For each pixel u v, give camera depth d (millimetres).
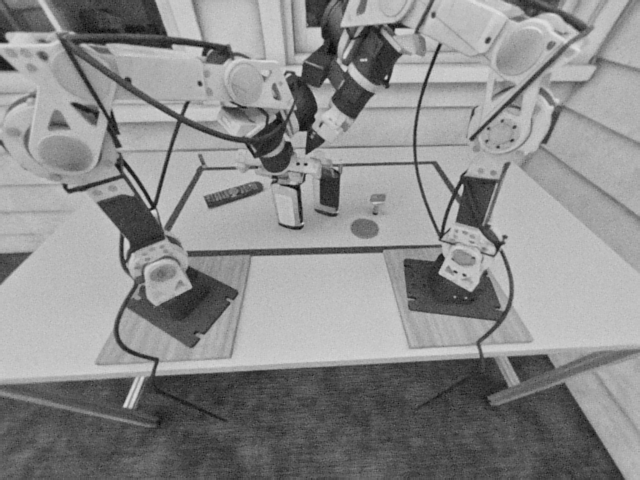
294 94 365
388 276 551
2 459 908
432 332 450
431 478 877
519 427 977
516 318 469
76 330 465
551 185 1125
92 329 466
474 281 414
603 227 926
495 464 902
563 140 1065
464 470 891
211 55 301
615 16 834
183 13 784
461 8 246
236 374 1105
